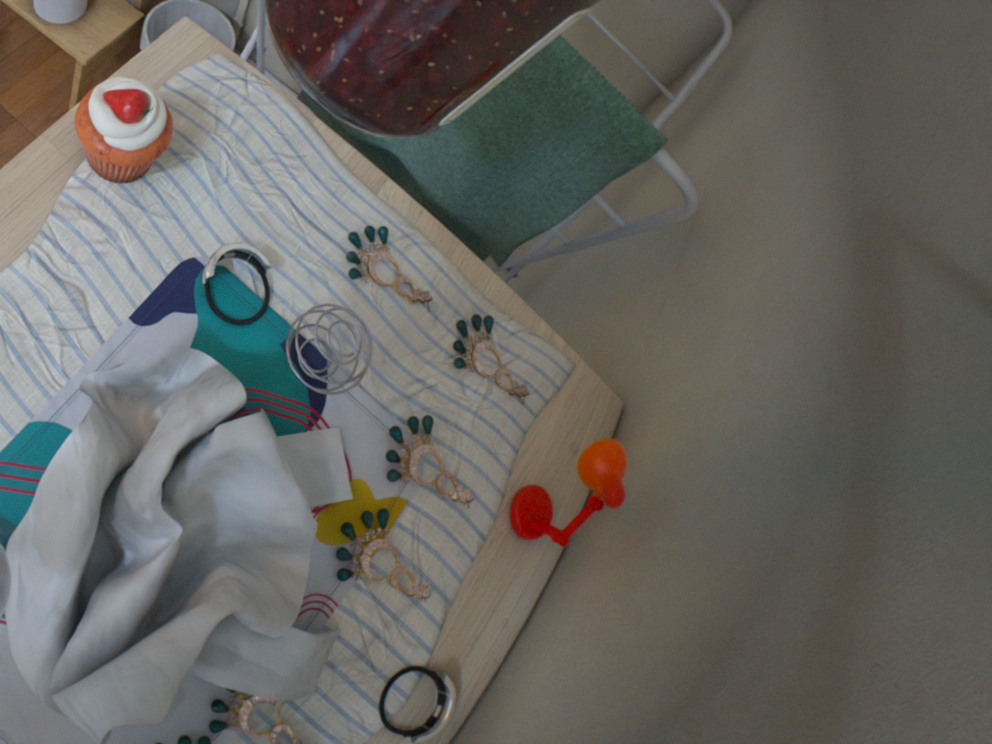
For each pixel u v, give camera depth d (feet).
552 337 1.514
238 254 1.531
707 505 0.877
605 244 2.274
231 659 1.116
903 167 0.599
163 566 1.056
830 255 0.824
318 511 1.297
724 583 0.688
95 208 1.591
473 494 1.325
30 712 1.087
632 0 2.381
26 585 1.080
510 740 0.919
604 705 0.763
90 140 1.477
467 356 1.467
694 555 0.823
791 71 1.295
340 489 1.295
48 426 1.351
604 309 1.946
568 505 1.314
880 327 0.563
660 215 1.499
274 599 1.098
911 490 0.324
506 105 1.647
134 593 1.031
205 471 1.155
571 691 0.879
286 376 1.427
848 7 0.972
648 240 1.898
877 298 0.600
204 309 1.487
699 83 2.092
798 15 1.331
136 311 1.475
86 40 4.357
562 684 0.921
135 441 1.333
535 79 1.519
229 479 1.188
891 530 0.333
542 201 1.747
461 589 1.231
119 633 1.005
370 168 1.702
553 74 1.461
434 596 1.220
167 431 1.133
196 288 1.508
